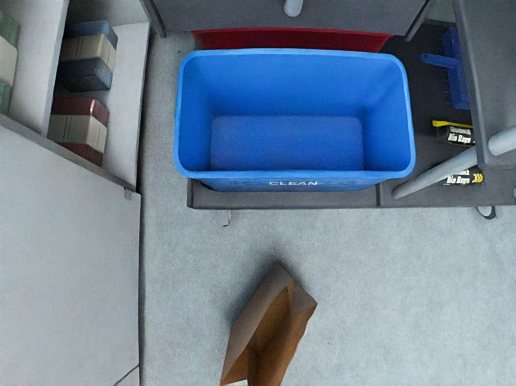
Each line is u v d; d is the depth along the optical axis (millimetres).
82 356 514
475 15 420
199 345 887
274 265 895
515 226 911
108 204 652
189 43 1025
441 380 850
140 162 969
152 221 942
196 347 886
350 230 926
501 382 841
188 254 926
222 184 649
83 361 516
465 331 869
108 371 610
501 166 389
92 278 572
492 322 869
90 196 574
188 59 555
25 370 371
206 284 912
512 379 842
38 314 404
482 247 905
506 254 899
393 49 831
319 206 777
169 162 967
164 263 923
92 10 832
